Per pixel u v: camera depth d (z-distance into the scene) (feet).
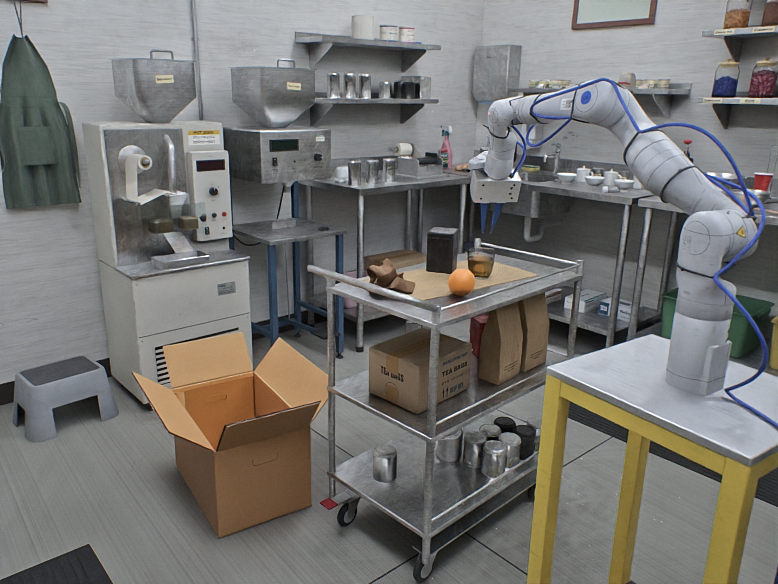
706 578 3.560
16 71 8.616
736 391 3.975
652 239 12.155
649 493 7.706
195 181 9.440
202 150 9.573
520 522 7.134
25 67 8.622
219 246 10.117
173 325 9.275
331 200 12.621
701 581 6.346
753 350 10.340
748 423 3.591
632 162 4.248
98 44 9.291
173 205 9.135
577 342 12.322
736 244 3.668
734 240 3.654
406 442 7.433
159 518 7.103
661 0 11.287
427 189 14.277
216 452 6.493
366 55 12.371
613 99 4.494
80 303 9.954
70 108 9.243
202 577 6.263
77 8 9.020
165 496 7.482
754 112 10.509
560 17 12.772
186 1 9.952
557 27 12.858
